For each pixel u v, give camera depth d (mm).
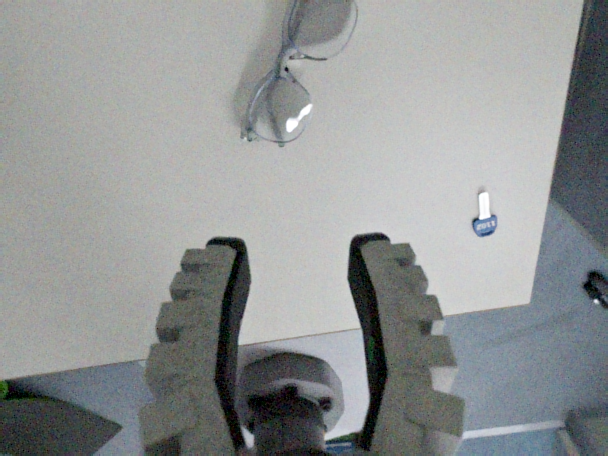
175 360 102
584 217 1230
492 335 1834
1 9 293
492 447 2368
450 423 89
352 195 385
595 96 1113
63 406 2024
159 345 106
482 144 360
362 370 635
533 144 361
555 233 1529
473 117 346
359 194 384
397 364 101
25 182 368
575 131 1218
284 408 568
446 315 479
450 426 89
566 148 1273
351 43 311
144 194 378
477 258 431
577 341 1872
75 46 307
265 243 413
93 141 349
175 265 425
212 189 377
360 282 128
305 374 583
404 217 400
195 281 123
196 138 350
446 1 297
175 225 398
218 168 366
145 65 316
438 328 113
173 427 90
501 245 422
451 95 335
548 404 2143
